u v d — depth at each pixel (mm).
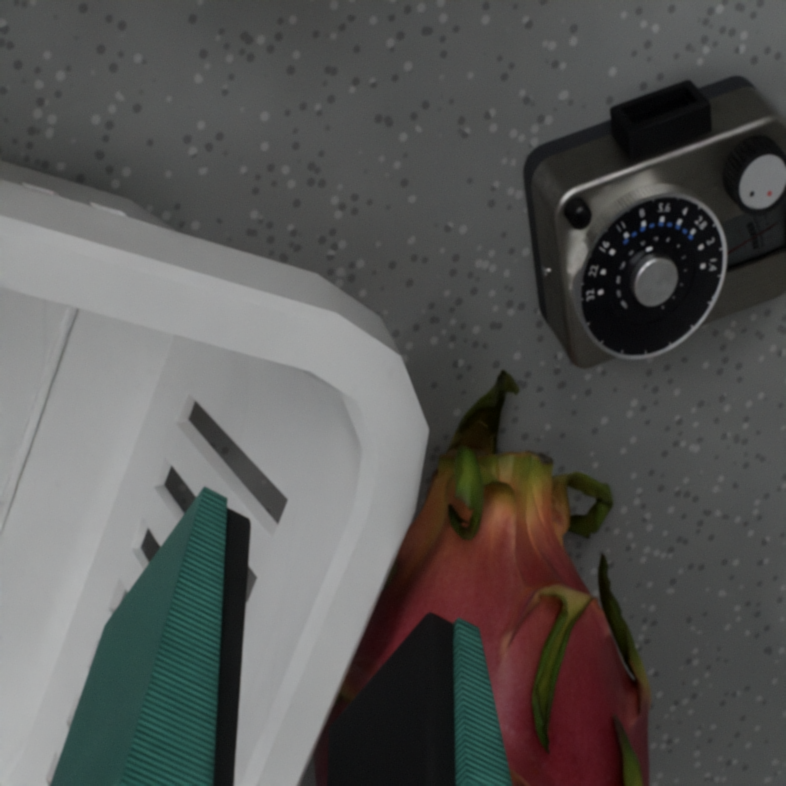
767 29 422
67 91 380
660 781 512
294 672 363
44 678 435
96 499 420
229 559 119
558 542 429
